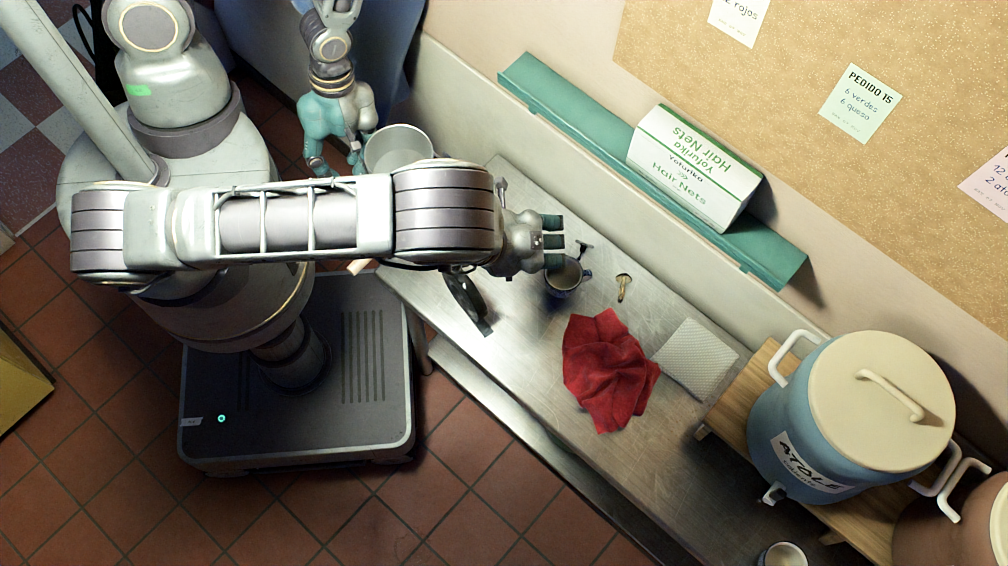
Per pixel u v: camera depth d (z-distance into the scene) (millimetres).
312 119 1523
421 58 1878
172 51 1237
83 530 2351
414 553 2338
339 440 2179
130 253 1006
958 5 854
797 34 1036
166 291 1165
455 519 2377
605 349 1717
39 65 1014
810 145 1165
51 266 2675
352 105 1520
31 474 2412
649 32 1235
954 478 1263
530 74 1514
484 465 2438
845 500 1499
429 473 2427
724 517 1611
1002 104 901
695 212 1392
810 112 1118
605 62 1390
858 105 1048
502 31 1549
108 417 2481
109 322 2601
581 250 1815
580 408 1694
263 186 937
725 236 1387
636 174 1417
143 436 2460
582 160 1672
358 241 886
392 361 2267
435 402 2512
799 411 1272
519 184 1900
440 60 1818
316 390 2232
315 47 1387
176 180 1324
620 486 1635
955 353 1288
